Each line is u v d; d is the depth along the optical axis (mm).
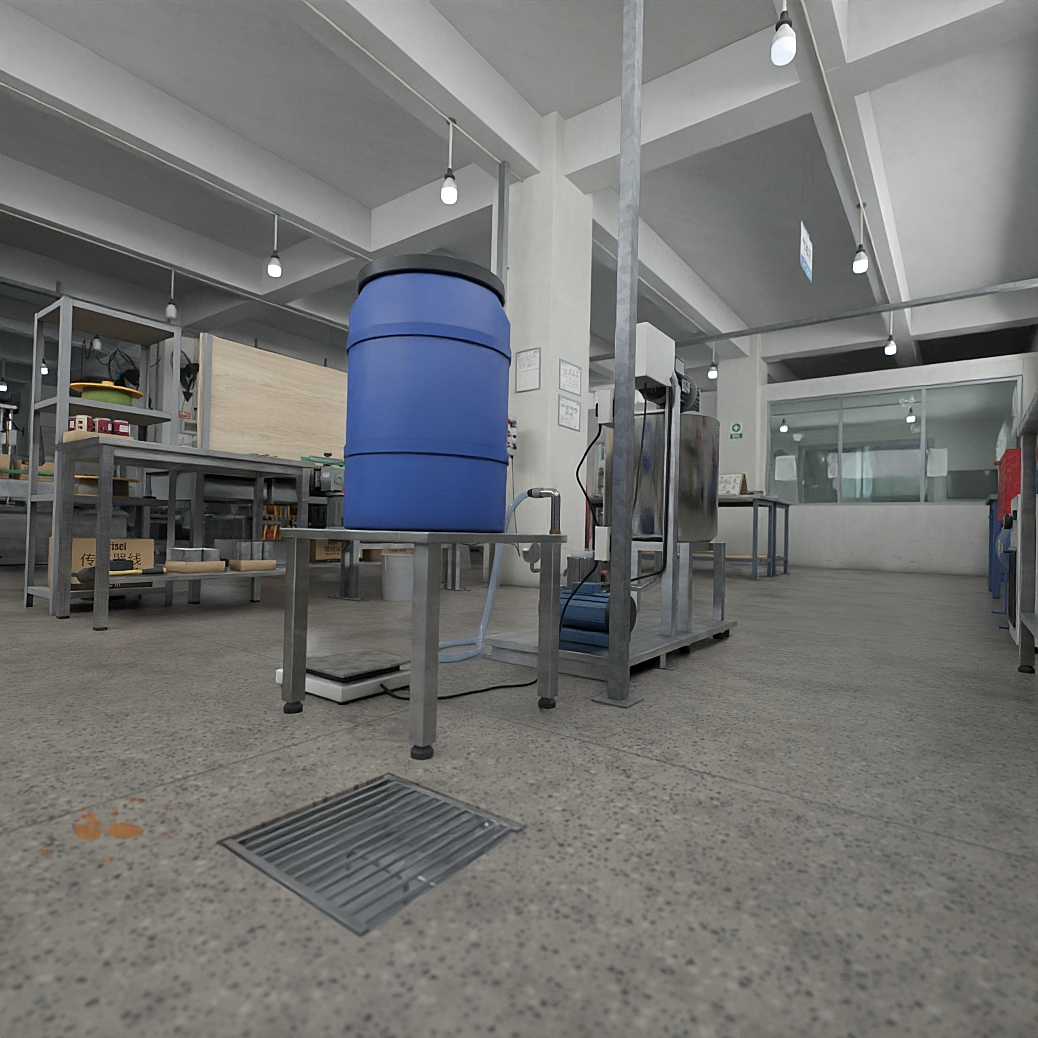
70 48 3918
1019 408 7340
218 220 6223
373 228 5903
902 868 773
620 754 1147
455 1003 535
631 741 1220
